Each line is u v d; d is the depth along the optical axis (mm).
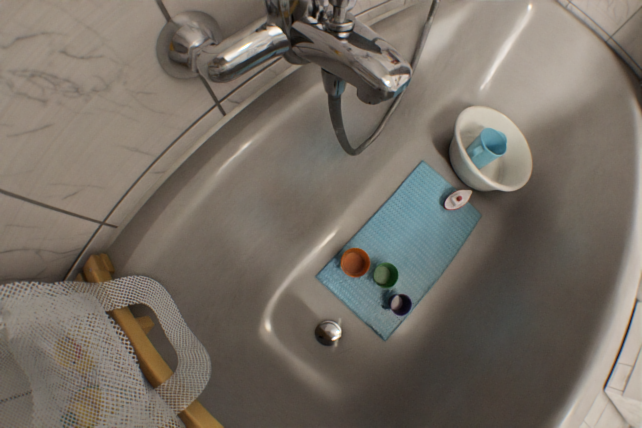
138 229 234
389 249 637
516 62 628
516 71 644
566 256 360
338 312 599
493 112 626
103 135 150
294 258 612
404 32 327
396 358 553
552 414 182
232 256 387
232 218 321
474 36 560
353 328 588
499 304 454
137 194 229
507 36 591
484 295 521
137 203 237
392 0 308
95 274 184
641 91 350
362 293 608
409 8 342
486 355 376
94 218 191
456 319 538
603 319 210
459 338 481
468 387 346
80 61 96
